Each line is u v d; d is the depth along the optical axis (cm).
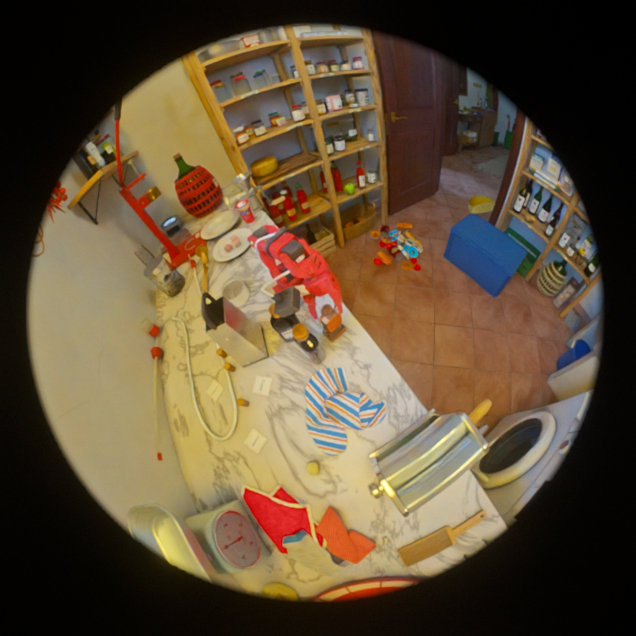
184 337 66.9
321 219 192.9
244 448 44.7
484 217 178.0
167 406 54.6
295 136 125.8
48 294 26.1
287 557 28.2
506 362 109.4
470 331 127.8
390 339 140.5
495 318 126.4
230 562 19.3
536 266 114.4
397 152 146.9
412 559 22.3
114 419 33.8
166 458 42.0
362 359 50.3
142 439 38.7
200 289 76.6
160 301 81.3
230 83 76.7
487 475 50.7
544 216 96.5
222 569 17.4
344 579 22.9
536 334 109.5
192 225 111.1
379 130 118.2
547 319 110.7
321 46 71.3
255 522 34.2
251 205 94.6
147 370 56.7
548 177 67.9
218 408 51.4
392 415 42.1
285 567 26.5
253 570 26.1
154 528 19.5
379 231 195.2
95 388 32.8
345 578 23.0
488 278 130.6
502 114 225.0
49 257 27.8
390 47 67.4
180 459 45.1
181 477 41.8
